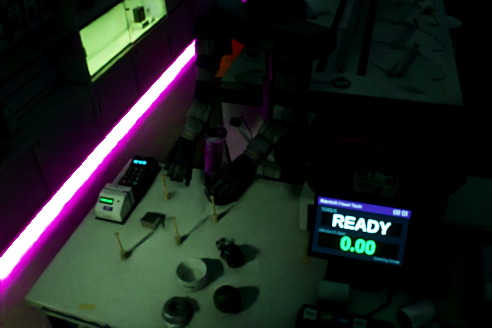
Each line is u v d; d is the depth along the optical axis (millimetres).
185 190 1613
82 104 2939
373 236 1181
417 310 1111
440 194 1167
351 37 2446
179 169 1458
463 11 5219
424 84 2016
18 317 2182
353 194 1256
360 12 2766
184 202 1563
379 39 2428
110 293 1272
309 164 1275
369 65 2185
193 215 1511
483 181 1361
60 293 1277
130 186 1594
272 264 1332
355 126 1212
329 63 2219
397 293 1226
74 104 2847
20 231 2511
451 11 5226
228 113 2225
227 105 2198
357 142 1158
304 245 1384
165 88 3992
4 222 2413
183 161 1458
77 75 2954
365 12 2763
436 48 2315
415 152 1132
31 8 2444
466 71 4007
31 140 2508
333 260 1218
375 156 1135
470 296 1196
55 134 2715
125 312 1220
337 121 1230
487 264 1139
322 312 1149
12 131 2521
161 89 3981
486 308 1078
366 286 1243
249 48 2319
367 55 2272
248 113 2191
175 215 1514
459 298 1198
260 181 1632
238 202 1550
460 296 1203
